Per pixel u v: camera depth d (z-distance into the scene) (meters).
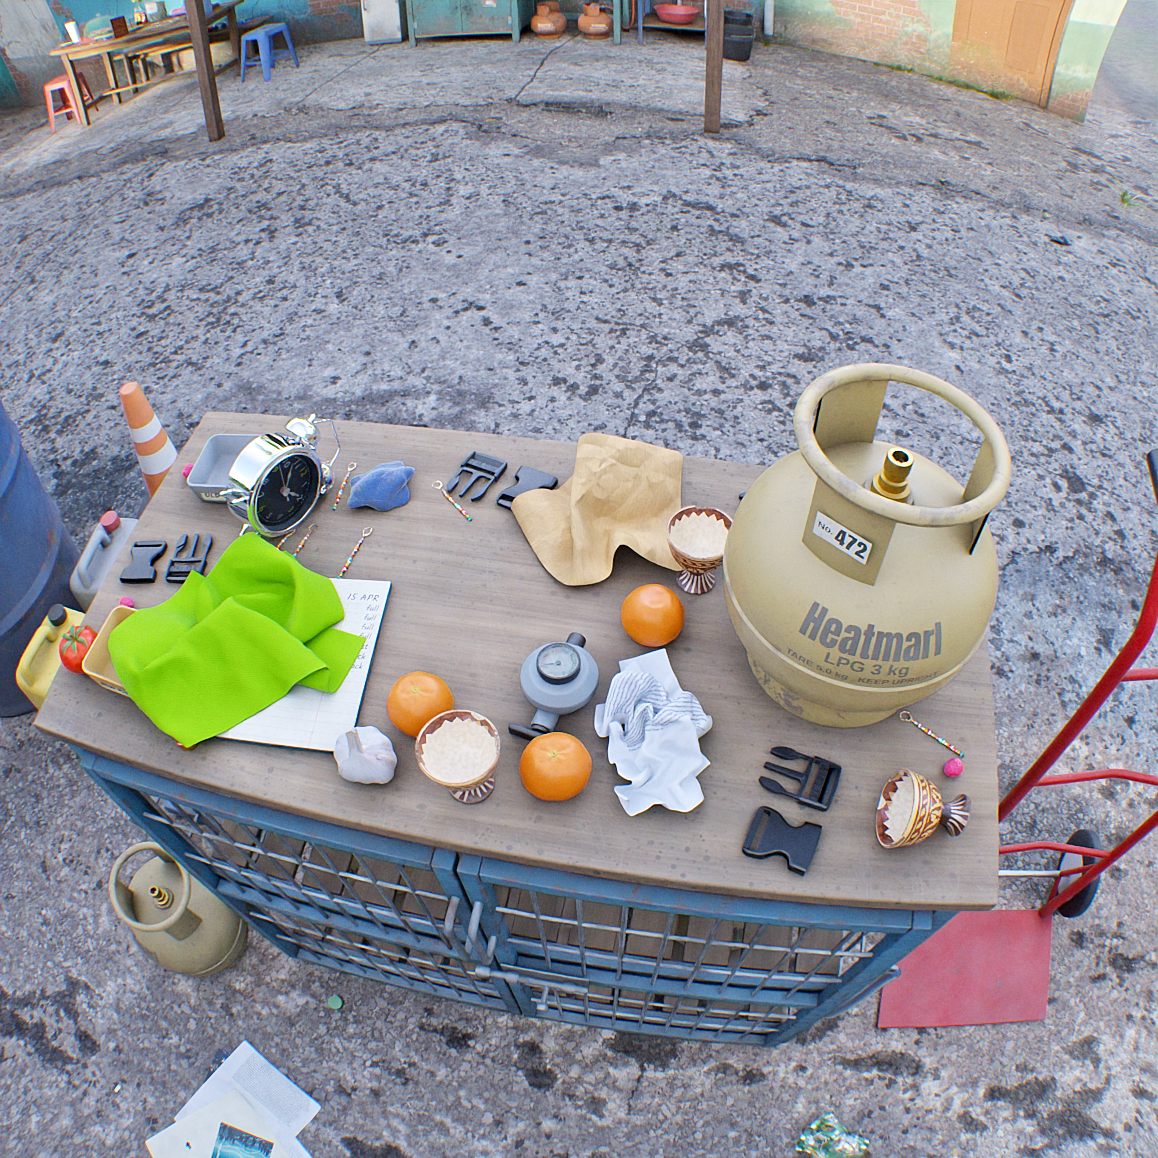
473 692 0.860
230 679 0.842
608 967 1.101
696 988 1.081
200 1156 1.243
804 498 0.722
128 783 0.856
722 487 1.032
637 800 0.773
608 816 0.774
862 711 0.745
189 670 0.836
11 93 6.313
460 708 0.849
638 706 0.798
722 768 0.801
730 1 5.136
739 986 1.088
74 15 5.581
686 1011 1.419
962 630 0.680
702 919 1.139
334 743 0.814
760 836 0.755
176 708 0.814
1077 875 1.459
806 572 0.692
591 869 0.744
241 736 0.818
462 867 0.800
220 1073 1.374
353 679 0.861
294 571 0.893
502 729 0.833
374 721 0.840
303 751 0.818
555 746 0.764
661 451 1.001
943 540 0.685
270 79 5.194
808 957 1.092
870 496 0.607
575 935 1.130
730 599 0.773
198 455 1.097
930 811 0.697
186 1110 1.306
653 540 0.954
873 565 0.654
